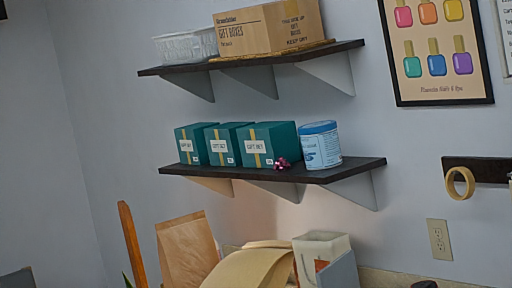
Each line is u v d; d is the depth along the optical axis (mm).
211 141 3721
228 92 3889
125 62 4496
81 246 5127
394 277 3320
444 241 3110
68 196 5091
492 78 2812
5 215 4925
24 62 4974
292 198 3664
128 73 4497
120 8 4419
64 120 5080
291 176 3251
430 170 3095
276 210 3813
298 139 3599
